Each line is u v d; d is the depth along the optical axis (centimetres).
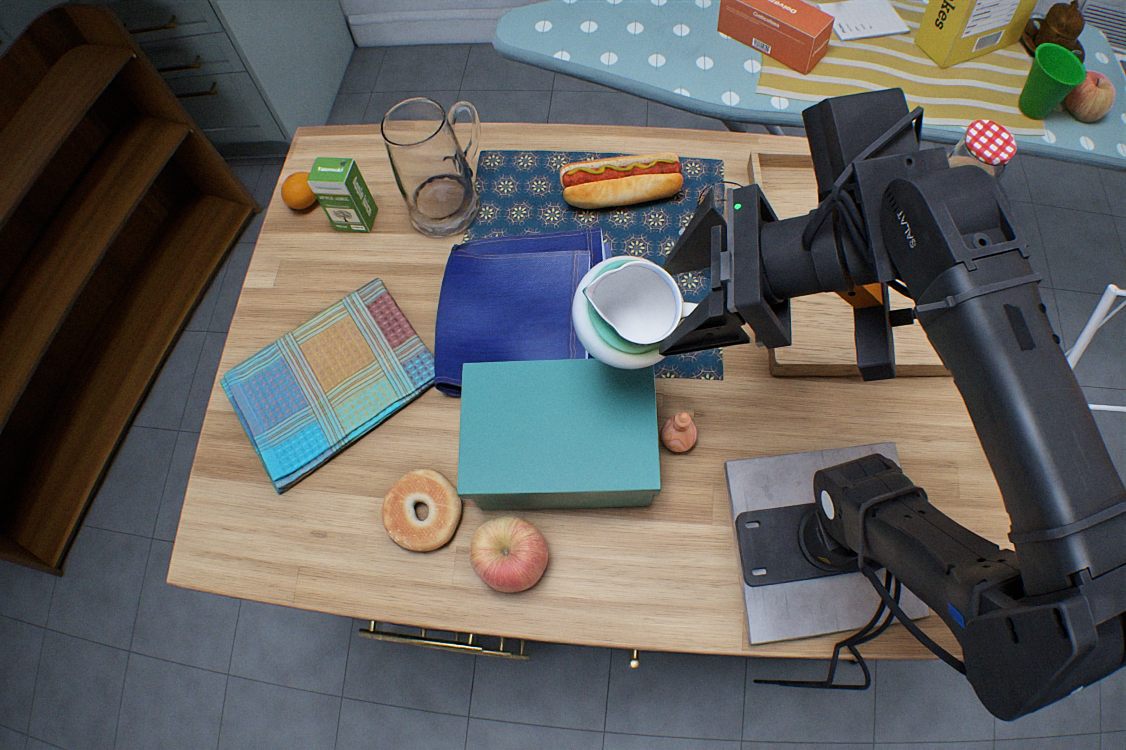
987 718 140.6
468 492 67.2
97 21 138.3
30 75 141.8
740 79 100.3
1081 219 188.2
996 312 33.3
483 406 70.4
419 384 79.6
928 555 44.8
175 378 187.9
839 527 58.8
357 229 89.7
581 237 86.0
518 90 218.3
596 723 148.3
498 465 68.0
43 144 135.5
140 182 164.0
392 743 148.9
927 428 75.3
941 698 143.6
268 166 214.6
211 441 80.6
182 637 160.3
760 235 48.5
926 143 201.4
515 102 216.4
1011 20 94.8
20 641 161.2
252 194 210.7
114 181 165.3
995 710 34.5
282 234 91.3
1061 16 93.0
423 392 80.9
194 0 149.0
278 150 213.0
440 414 80.0
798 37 94.8
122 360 187.0
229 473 79.0
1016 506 32.5
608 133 93.7
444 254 88.0
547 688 151.9
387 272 87.6
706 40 103.9
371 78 226.0
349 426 78.3
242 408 79.7
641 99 213.5
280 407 80.2
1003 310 33.3
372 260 88.5
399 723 150.6
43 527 169.2
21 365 146.2
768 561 69.0
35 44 139.5
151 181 164.7
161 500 174.4
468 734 149.0
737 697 148.2
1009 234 35.0
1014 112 95.9
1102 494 29.5
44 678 157.1
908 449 74.6
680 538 73.0
